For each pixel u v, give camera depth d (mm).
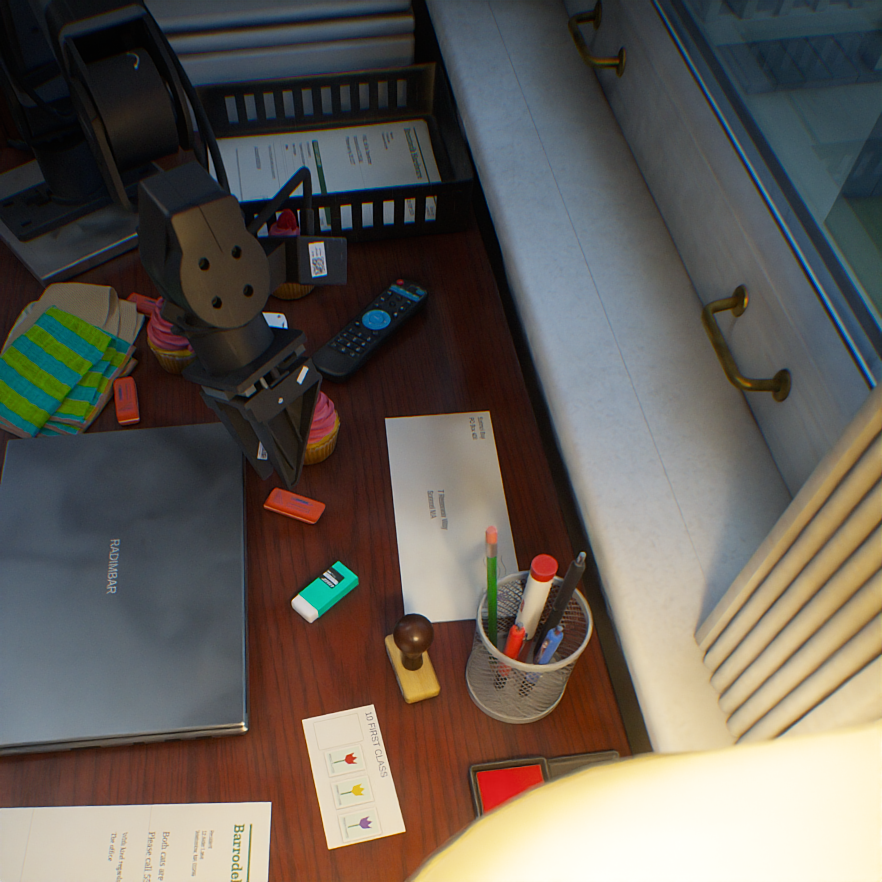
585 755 575
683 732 453
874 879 64
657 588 498
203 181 465
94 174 855
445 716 602
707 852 91
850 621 333
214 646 604
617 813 133
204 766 588
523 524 682
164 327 731
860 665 335
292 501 687
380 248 855
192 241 454
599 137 719
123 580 634
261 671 623
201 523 658
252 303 489
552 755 585
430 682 596
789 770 102
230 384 565
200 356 580
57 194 858
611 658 696
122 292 833
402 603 649
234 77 956
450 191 816
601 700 604
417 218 840
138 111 464
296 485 708
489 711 593
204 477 681
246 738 598
